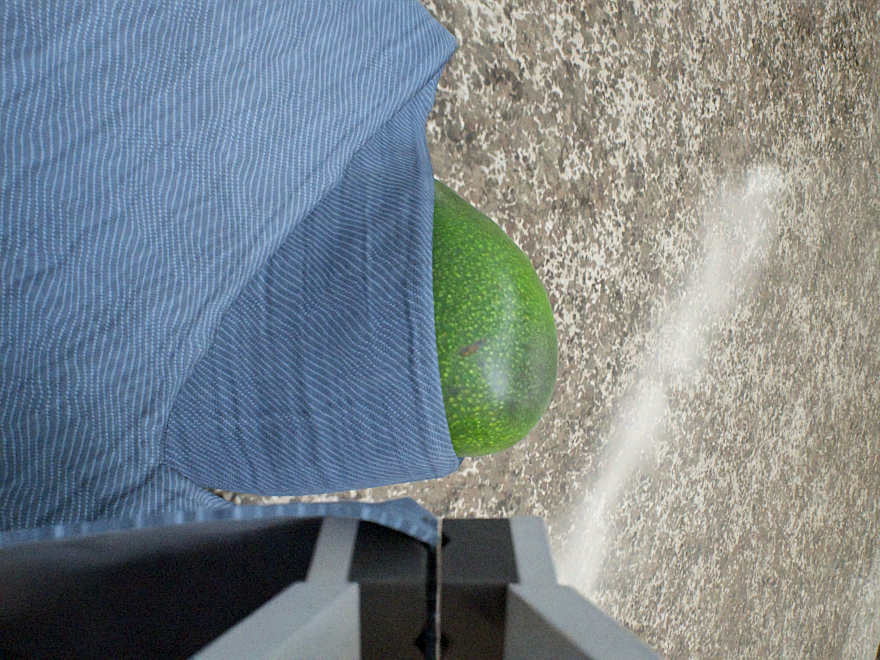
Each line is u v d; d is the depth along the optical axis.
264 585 0.121
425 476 0.200
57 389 0.170
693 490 0.454
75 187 0.172
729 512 0.499
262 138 0.195
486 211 0.290
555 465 0.341
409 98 0.216
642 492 0.405
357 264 0.190
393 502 0.103
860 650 0.807
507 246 0.199
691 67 0.403
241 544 0.108
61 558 0.103
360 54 0.206
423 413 0.181
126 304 0.179
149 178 0.181
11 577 0.108
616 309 0.368
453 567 0.089
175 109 0.184
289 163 0.199
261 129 0.195
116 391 0.178
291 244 0.199
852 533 0.739
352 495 0.252
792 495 0.592
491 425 0.186
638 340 0.387
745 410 0.504
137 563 0.110
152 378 0.182
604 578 0.383
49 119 0.167
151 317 0.182
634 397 0.389
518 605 0.085
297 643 0.077
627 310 0.376
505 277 0.189
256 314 0.193
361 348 0.183
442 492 0.285
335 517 0.099
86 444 0.174
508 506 0.317
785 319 0.545
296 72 0.198
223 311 0.190
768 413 0.536
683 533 0.448
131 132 0.179
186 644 0.133
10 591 0.113
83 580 0.113
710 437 0.465
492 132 0.288
